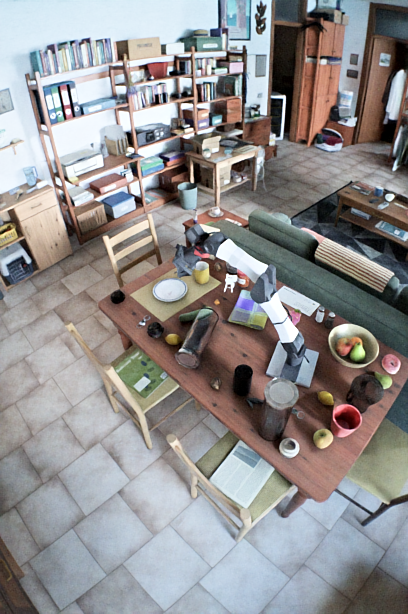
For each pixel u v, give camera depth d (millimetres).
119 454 1851
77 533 1509
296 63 4743
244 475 1332
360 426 1178
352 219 3415
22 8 1911
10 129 2501
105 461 1817
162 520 1584
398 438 1415
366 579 1304
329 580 1325
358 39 4487
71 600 1250
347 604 1225
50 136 2543
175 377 1363
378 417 1199
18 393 2132
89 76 2726
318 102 5058
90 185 3362
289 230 1918
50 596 1251
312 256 1904
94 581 1334
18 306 2763
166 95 3156
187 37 3178
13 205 2527
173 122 3711
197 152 3646
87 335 2515
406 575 1282
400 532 1455
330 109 5431
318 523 1545
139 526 1557
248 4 3365
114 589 1313
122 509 1620
